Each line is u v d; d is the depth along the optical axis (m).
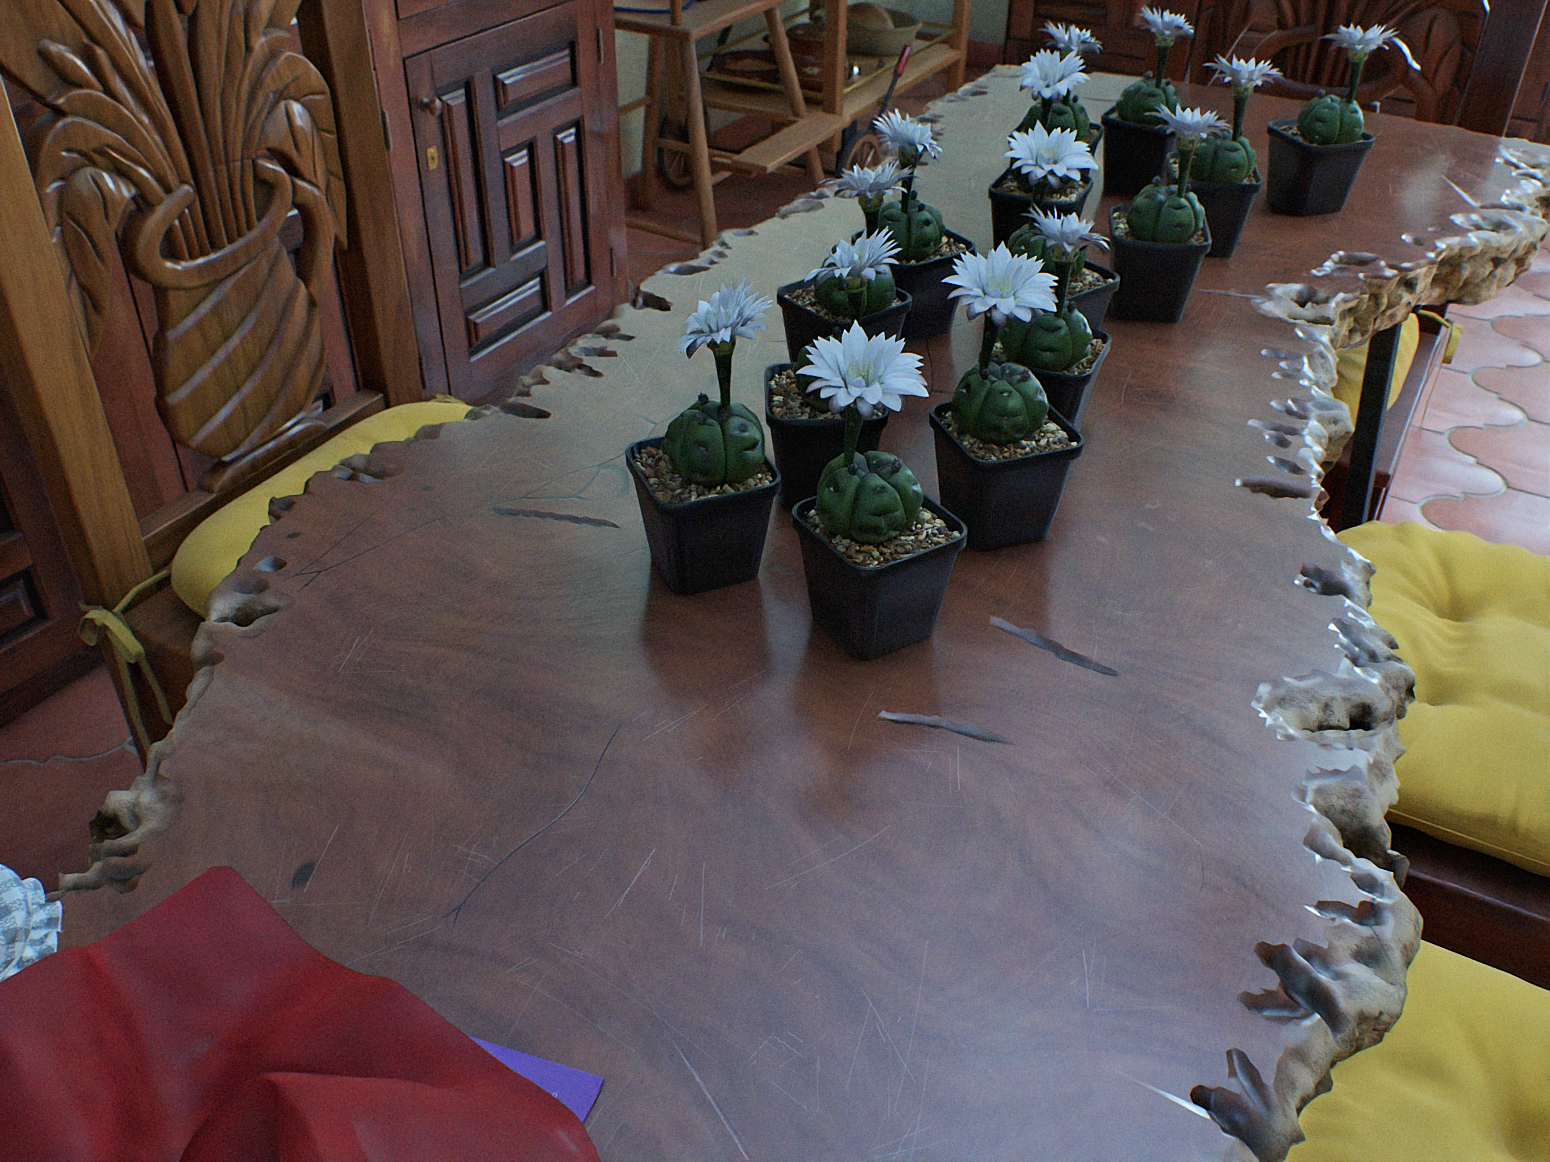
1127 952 0.643
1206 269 1.274
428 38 2.150
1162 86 1.368
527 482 0.966
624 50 3.244
